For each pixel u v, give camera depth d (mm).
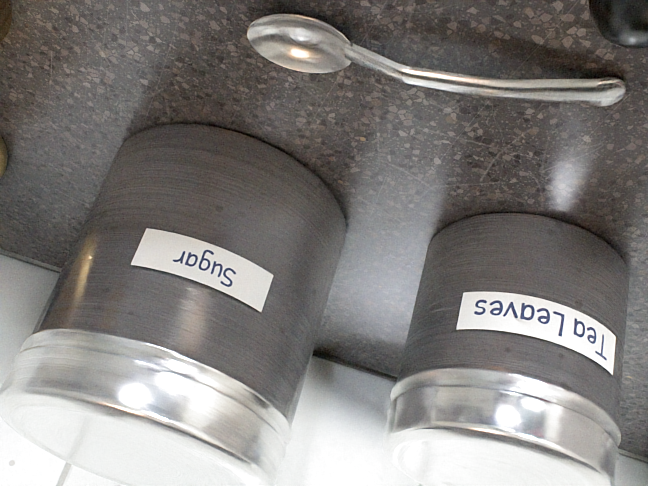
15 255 531
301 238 351
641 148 303
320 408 515
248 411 311
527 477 327
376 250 408
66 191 438
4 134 406
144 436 307
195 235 327
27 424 336
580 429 307
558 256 339
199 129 354
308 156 359
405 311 453
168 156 349
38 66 354
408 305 447
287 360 335
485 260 343
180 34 315
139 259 320
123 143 380
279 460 335
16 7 326
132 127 374
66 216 461
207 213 333
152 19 312
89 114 374
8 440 471
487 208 357
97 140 390
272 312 330
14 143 411
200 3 299
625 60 272
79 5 316
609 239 354
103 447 334
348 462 502
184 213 332
